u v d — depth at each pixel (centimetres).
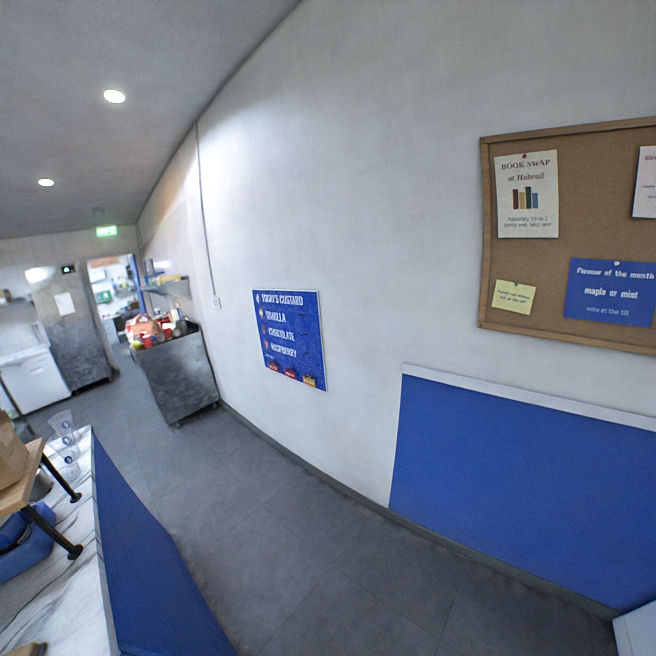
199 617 53.9
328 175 76.0
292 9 55.1
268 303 121.3
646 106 21.0
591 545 47.1
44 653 14.7
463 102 42.4
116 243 313.8
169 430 198.2
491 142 41.8
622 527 40.3
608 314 36.8
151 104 91.2
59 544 27.3
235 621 66.1
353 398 103.5
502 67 33.5
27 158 88.9
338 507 126.5
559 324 45.5
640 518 36.7
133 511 69.4
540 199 40.1
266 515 122.0
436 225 59.9
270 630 63.9
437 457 83.1
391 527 110.0
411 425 87.2
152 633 28.4
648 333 31.7
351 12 45.9
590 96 26.1
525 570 66.1
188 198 155.9
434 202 57.9
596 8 18.9
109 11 39.2
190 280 194.9
